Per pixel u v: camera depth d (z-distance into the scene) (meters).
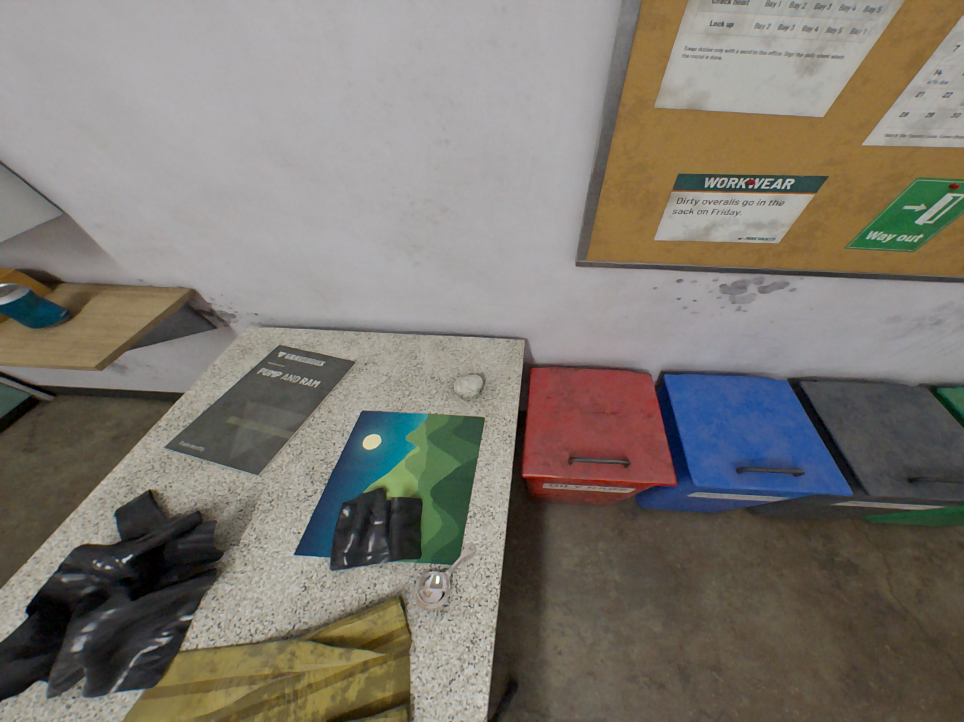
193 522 0.543
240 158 0.562
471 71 0.447
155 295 0.820
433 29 0.414
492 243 0.681
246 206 0.639
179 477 0.637
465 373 0.821
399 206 0.622
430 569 0.542
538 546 1.122
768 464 0.799
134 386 1.391
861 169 0.509
